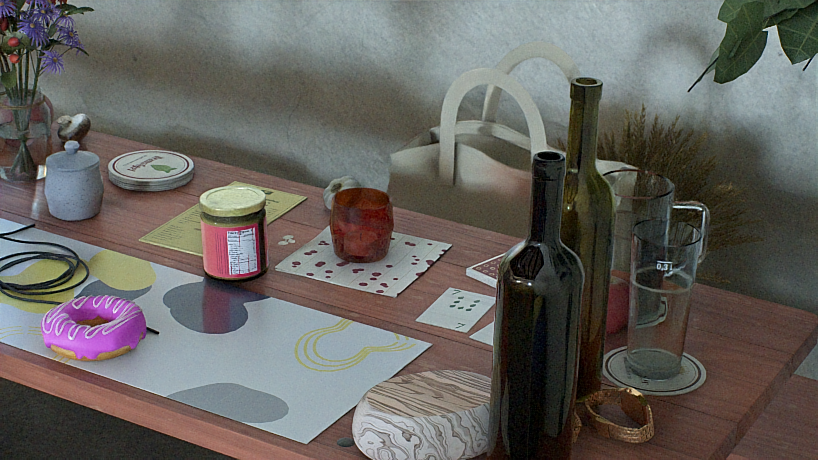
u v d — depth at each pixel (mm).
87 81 3437
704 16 2705
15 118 2086
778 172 2733
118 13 3333
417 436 1493
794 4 1653
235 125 3282
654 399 1643
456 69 2979
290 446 1539
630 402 1586
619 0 2772
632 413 1592
